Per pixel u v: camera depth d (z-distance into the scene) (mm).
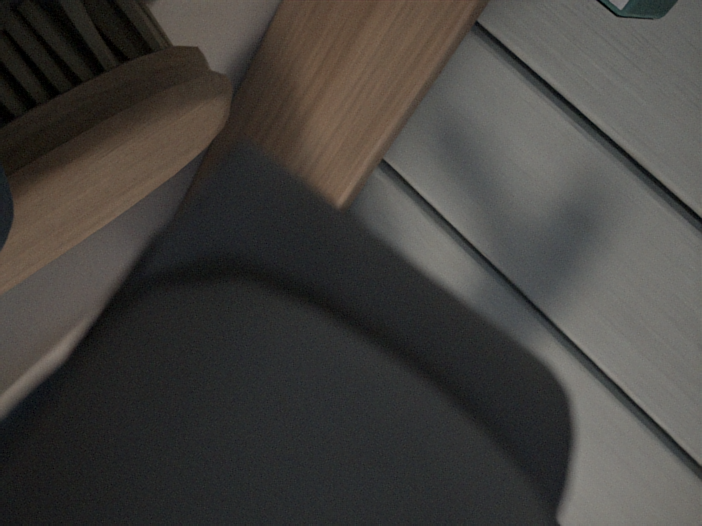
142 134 265
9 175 237
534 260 376
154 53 272
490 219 383
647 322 354
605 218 350
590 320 369
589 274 362
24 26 267
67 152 246
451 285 407
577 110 350
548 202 363
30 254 271
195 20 353
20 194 241
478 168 378
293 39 393
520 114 357
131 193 291
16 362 477
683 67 314
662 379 358
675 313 345
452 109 376
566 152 351
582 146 346
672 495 372
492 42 357
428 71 357
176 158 296
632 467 380
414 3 350
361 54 374
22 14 269
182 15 343
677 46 312
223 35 378
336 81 386
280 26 395
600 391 377
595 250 357
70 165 249
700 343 343
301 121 406
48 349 496
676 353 350
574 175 352
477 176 379
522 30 346
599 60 331
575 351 381
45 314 458
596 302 365
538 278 378
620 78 329
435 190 395
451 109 376
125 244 466
